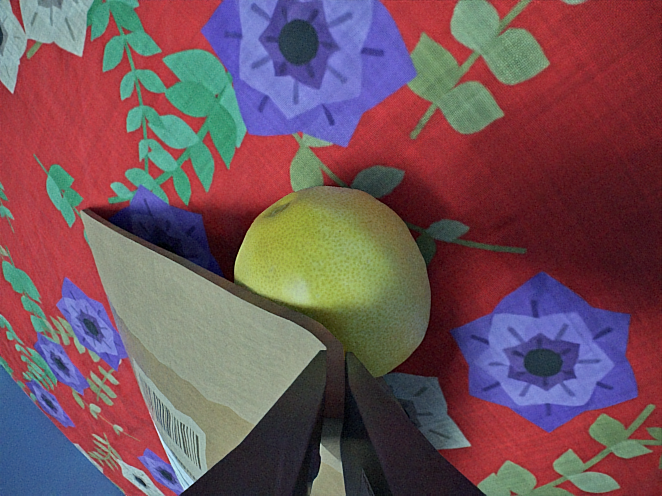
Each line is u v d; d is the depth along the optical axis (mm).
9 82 212
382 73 133
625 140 112
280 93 151
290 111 152
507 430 181
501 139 127
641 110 107
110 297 220
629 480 166
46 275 294
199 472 158
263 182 172
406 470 58
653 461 157
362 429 70
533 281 144
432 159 140
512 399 172
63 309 307
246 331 119
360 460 71
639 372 142
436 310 167
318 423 75
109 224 191
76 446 486
